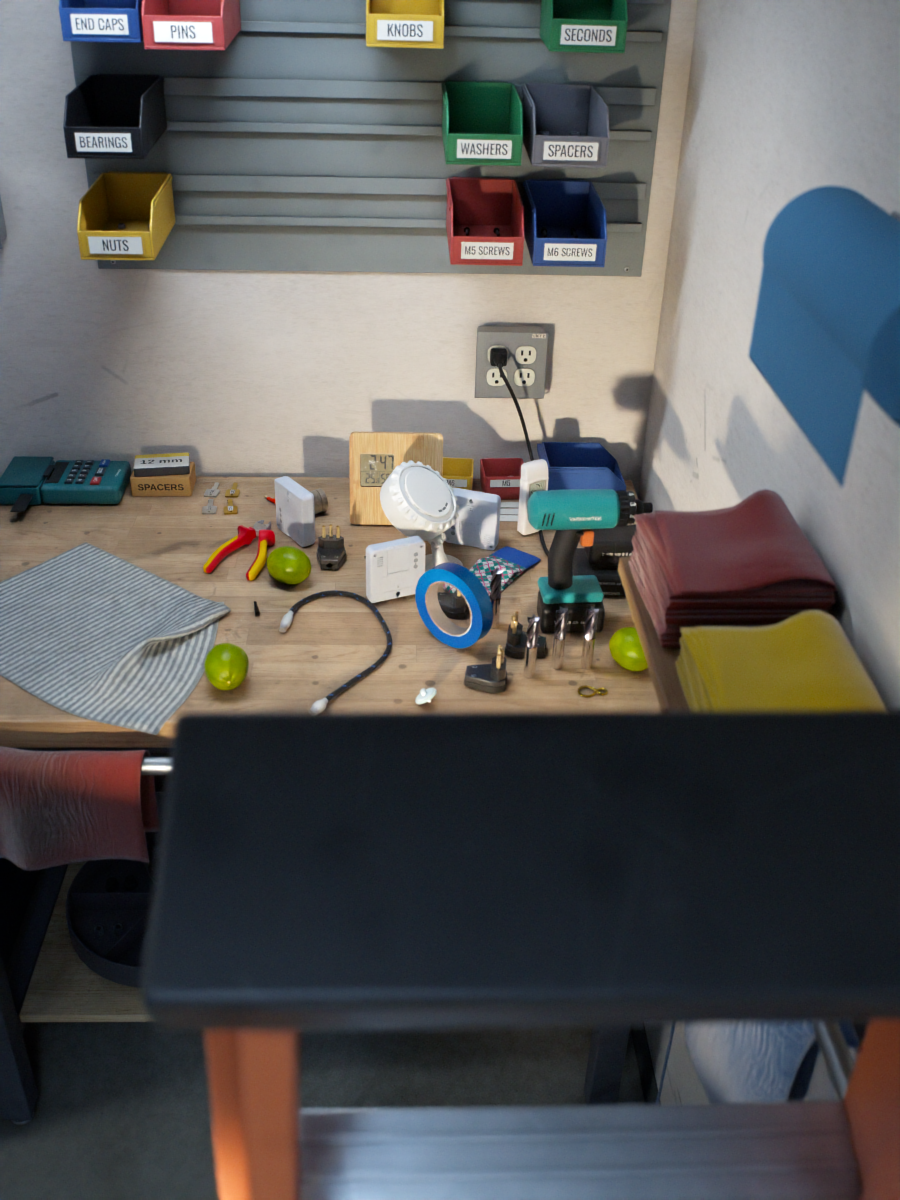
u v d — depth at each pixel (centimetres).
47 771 140.7
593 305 194.6
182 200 182.7
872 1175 58.9
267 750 47.6
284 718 48.5
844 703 98.1
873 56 107.2
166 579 176.1
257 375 198.8
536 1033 215.9
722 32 157.7
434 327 195.6
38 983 194.2
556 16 169.6
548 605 164.9
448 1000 42.2
